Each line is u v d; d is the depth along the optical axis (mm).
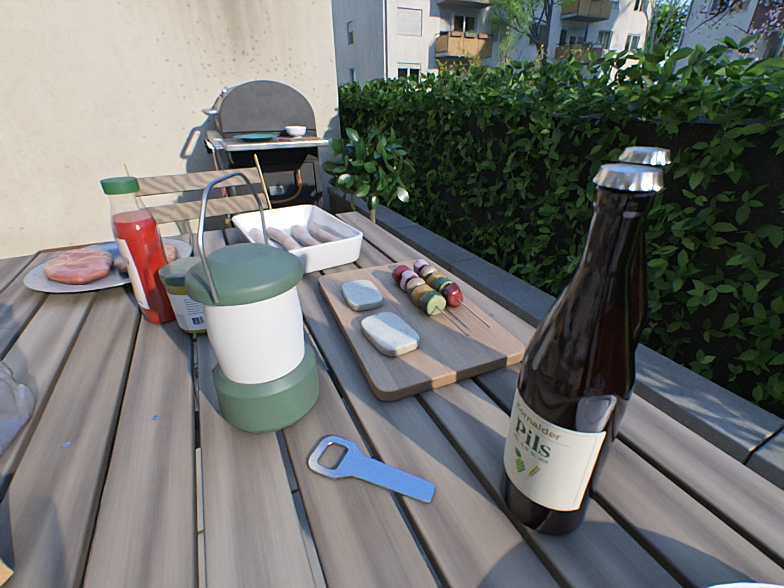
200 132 2269
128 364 469
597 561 260
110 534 276
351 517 288
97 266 669
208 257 313
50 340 502
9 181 1970
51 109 1932
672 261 993
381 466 324
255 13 2155
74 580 252
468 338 475
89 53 1912
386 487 307
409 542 271
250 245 334
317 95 2483
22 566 258
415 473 321
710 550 266
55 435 359
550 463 240
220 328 311
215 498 302
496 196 1523
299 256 660
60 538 274
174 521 285
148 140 2169
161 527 281
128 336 509
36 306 589
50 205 2087
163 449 344
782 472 648
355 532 278
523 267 1408
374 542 271
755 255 812
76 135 2017
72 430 364
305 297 608
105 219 2229
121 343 495
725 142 801
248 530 279
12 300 601
